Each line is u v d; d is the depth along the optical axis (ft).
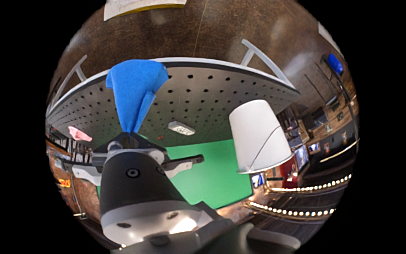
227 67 0.726
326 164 9.418
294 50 2.001
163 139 1.997
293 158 15.531
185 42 2.141
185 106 1.066
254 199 14.182
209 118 1.459
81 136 0.910
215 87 0.864
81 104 0.457
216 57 2.824
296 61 2.556
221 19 1.491
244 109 1.191
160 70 0.559
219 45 2.375
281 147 0.848
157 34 1.656
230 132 2.418
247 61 2.333
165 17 1.221
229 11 1.204
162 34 1.707
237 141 1.241
